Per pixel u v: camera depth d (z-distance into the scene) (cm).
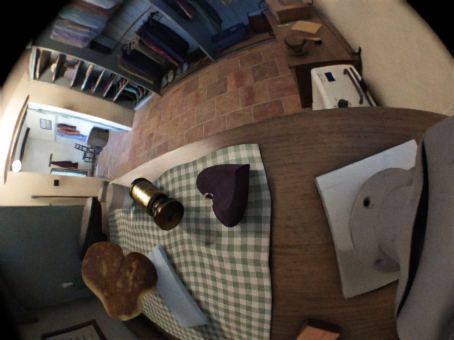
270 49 102.2
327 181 13.6
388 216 7.7
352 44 37.2
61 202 108.3
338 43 41.1
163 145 162.4
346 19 25.8
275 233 17.7
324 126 14.9
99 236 40.2
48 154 196.3
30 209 20.5
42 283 19.3
